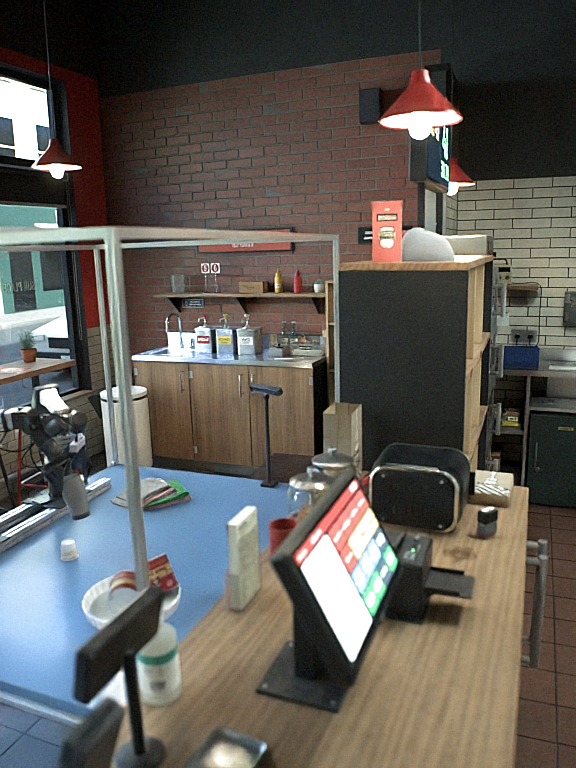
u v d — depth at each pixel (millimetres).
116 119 5042
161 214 5070
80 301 5063
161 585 1731
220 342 4709
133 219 5177
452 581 1337
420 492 1691
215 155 4781
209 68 4656
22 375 4037
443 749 955
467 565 1523
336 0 4207
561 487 3937
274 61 4460
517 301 4180
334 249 2356
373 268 2068
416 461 1732
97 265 2757
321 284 4539
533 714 2204
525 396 4291
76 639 1602
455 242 3148
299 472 3050
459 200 4188
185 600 1780
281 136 4557
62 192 4843
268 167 4642
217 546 2107
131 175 5099
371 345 2126
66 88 4706
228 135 4707
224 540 2150
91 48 4936
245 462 4632
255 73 4531
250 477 3002
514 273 4150
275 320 4883
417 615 1296
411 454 1786
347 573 1018
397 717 1028
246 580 1374
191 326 5181
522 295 4160
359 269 2086
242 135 4665
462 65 3995
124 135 5044
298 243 4681
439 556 1574
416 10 4031
